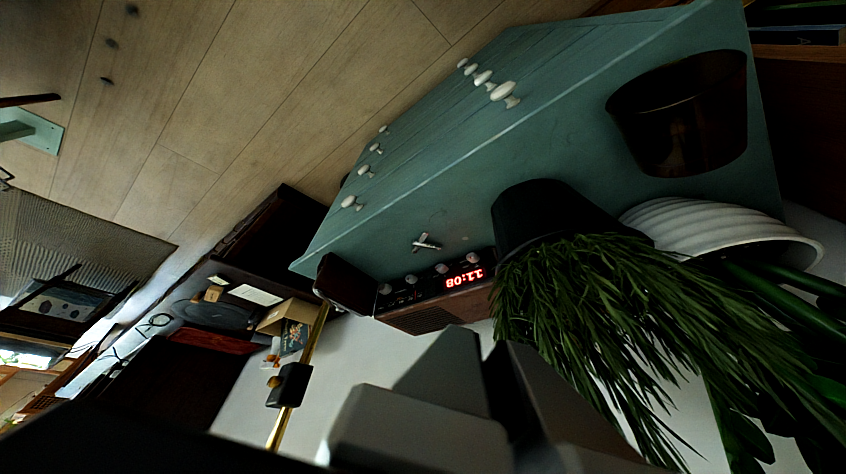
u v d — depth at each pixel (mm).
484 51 776
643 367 413
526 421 51
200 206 1371
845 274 349
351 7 782
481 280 392
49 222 1466
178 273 1832
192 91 959
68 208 1387
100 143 1116
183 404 1190
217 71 911
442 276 445
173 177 1239
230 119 1033
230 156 1153
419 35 829
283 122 1039
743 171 330
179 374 1241
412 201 374
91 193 1317
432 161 413
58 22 817
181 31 830
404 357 742
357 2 773
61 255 1689
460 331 73
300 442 779
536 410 51
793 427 237
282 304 1003
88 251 1654
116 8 791
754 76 253
